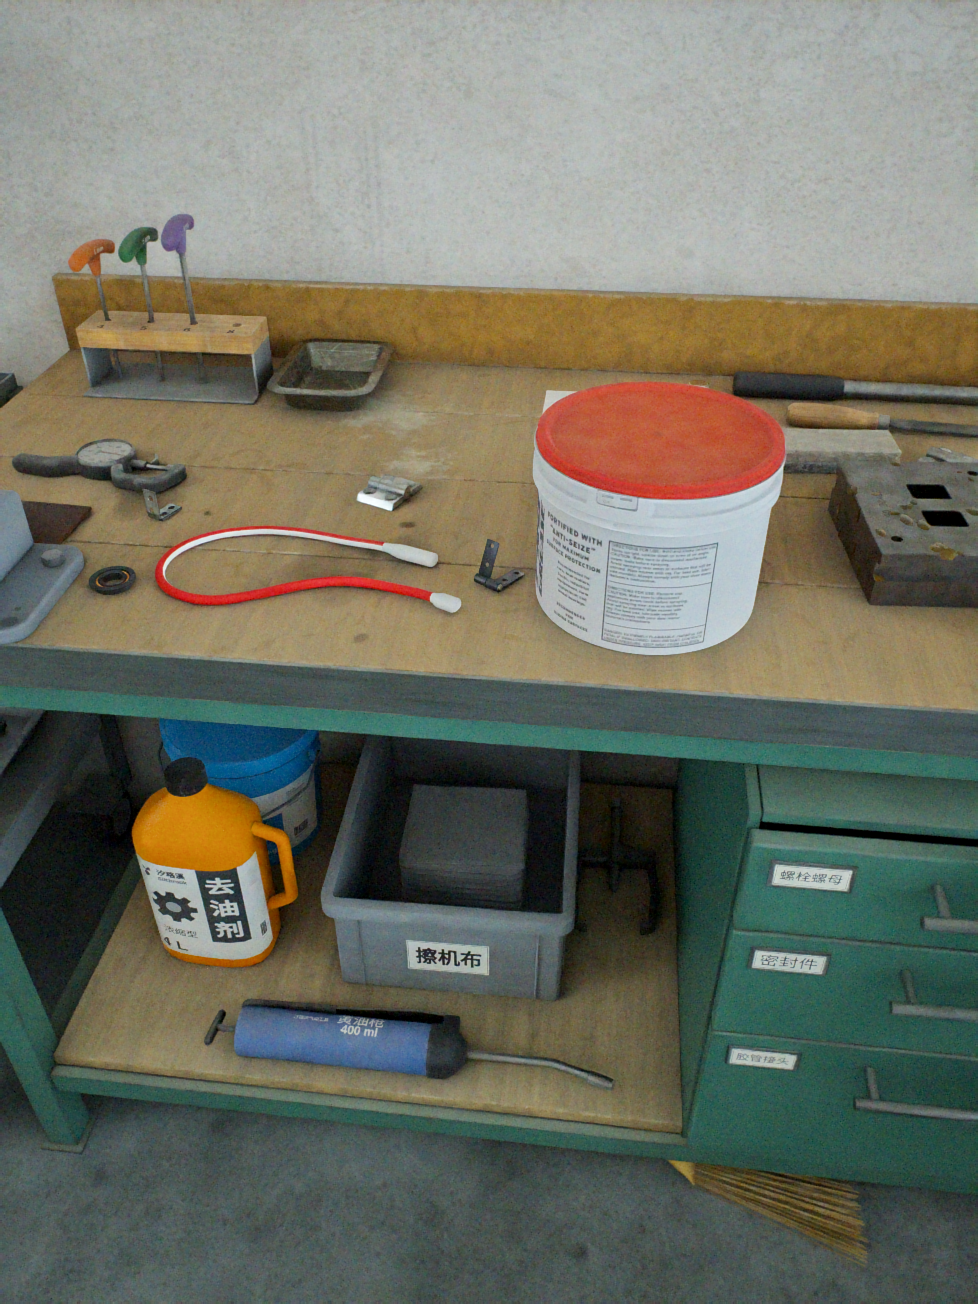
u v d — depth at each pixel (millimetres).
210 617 843
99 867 1733
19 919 1648
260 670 797
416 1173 1325
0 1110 1395
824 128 1089
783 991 981
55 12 1111
